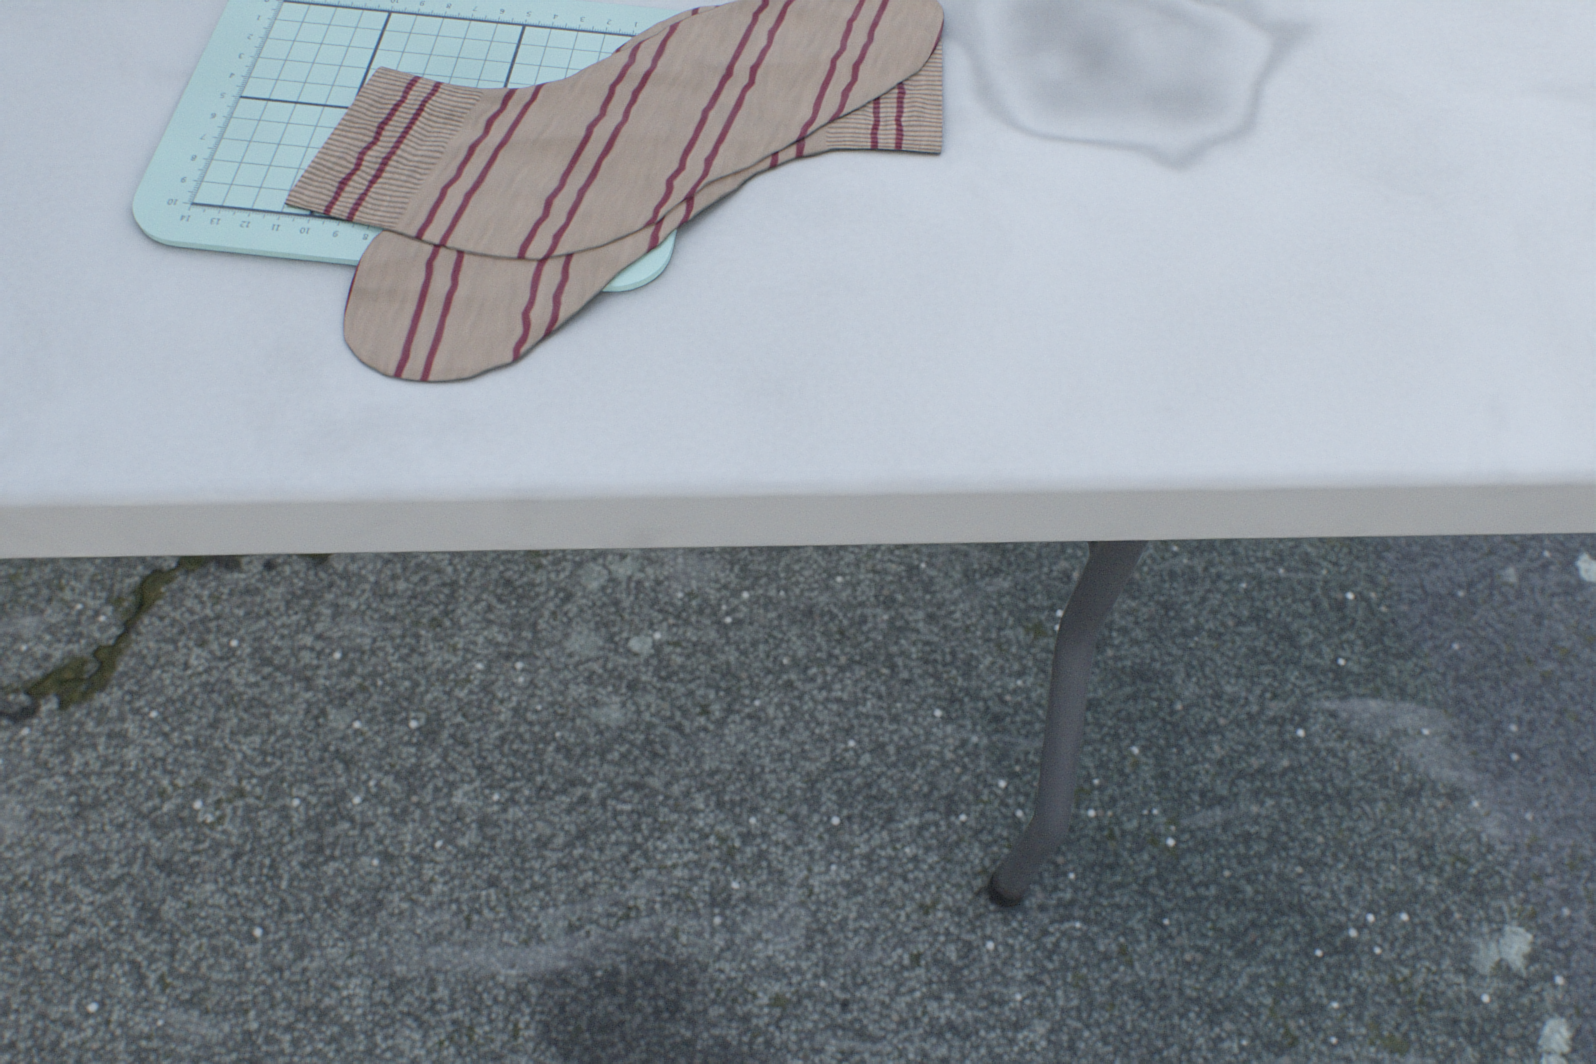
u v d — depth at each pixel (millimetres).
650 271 416
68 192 429
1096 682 1147
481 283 409
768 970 1021
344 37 464
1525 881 1071
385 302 407
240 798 1076
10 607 1153
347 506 383
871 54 465
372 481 380
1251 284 424
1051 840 881
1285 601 1192
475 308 406
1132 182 445
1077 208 438
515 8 473
